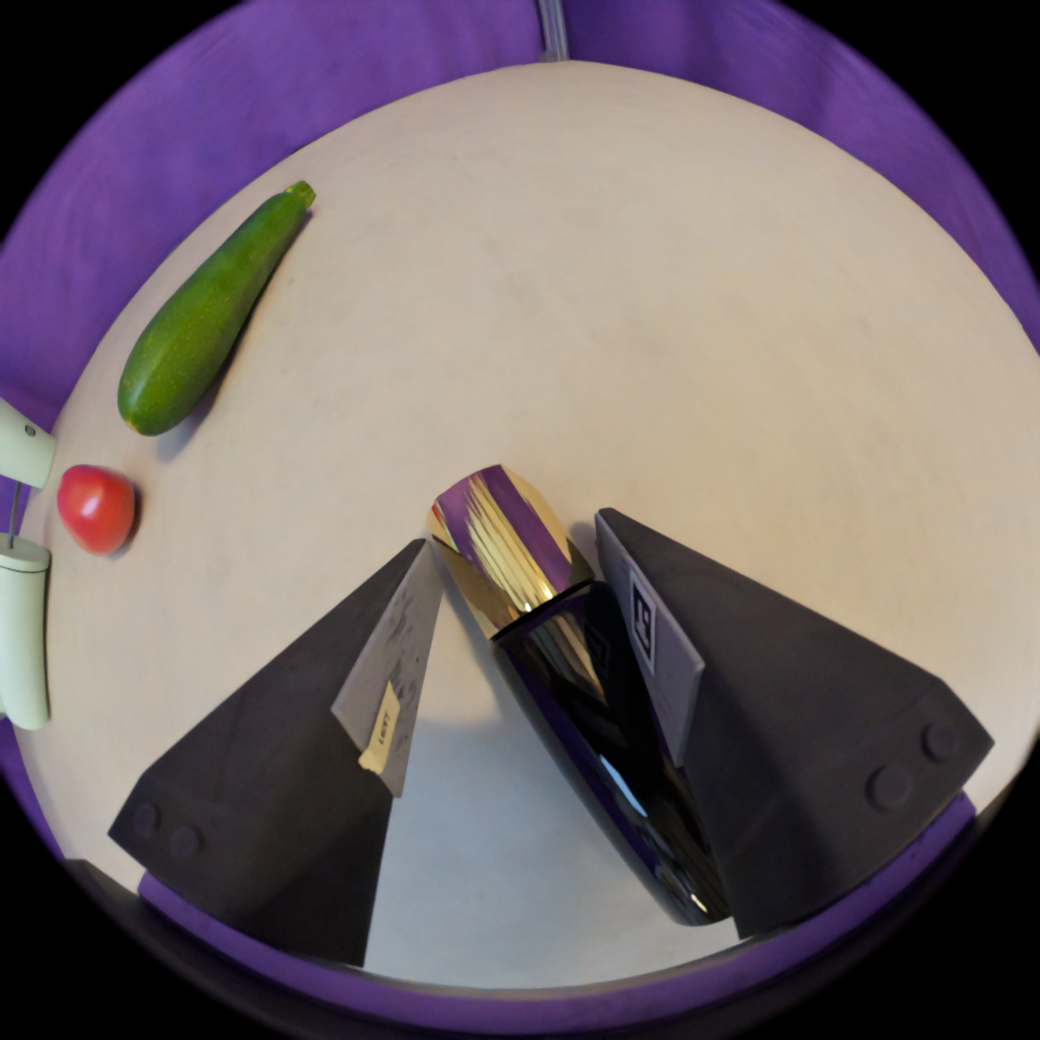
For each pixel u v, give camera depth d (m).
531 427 0.117
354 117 0.298
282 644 0.109
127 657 0.118
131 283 0.248
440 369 0.128
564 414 0.116
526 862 0.080
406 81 0.287
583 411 0.116
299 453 0.128
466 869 0.081
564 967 0.061
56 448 0.216
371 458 0.122
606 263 0.133
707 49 0.176
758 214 0.137
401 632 0.066
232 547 0.122
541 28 0.259
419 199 0.170
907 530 0.087
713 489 0.103
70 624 0.135
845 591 0.087
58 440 0.220
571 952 0.064
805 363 0.110
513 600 0.074
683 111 0.198
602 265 0.133
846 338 0.110
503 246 0.144
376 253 0.157
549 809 0.085
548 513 0.085
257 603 0.114
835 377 0.106
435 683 0.100
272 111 0.216
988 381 0.087
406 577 0.076
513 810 0.086
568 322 0.126
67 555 0.153
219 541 0.124
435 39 0.224
